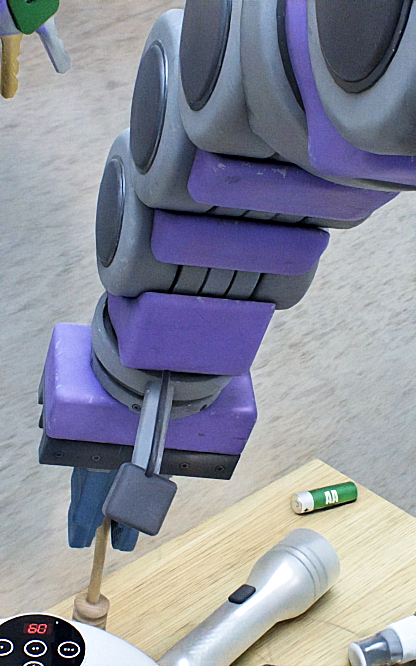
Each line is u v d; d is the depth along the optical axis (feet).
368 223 2.833
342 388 3.073
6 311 2.084
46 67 1.924
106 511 1.613
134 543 2.124
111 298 1.749
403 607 2.653
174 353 1.688
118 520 1.614
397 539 2.858
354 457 3.283
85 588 2.593
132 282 1.592
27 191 2.004
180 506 2.748
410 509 3.704
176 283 1.607
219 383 1.786
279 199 1.354
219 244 1.492
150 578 2.643
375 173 0.950
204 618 2.553
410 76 0.775
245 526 2.836
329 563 2.572
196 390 1.763
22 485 2.310
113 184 1.598
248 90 1.137
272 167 1.279
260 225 1.489
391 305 3.080
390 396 3.289
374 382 3.187
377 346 3.116
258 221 1.491
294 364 2.854
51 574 2.496
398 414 3.371
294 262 1.543
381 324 3.083
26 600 2.471
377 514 2.934
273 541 2.800
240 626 2.402
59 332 1.877
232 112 1.176
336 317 2.905
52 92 1.955
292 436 2.989
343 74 0.857
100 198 1.662
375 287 2.982
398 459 3.493
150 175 1.424
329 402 3.054
